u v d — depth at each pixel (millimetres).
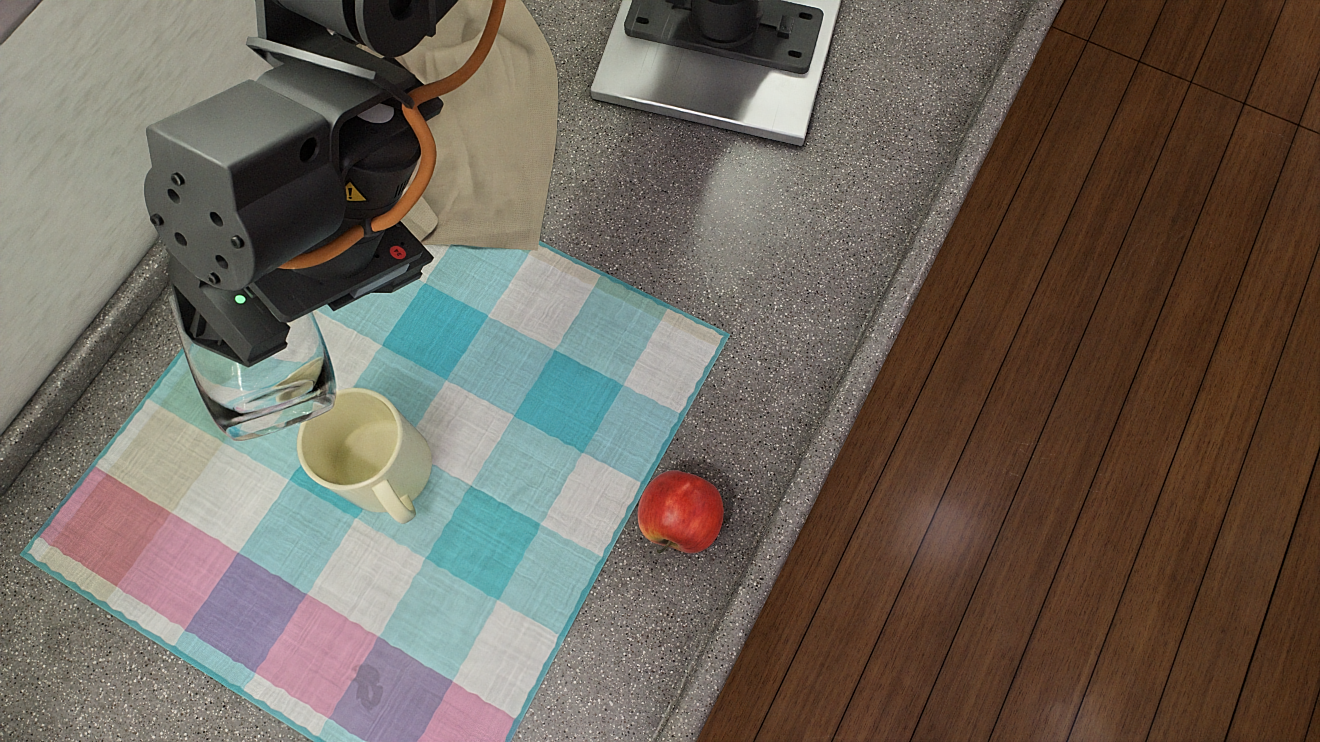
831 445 778
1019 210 1905
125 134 759
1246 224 1885
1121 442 1739
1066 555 1672
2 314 731
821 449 777
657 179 891
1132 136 1958
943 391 1779
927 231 843
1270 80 1998
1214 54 2022
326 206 414
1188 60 2019
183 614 762
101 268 801
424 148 453
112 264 810
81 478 802
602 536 777
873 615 1643
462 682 740
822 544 1686
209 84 816
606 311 845
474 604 760
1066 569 1664
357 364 832
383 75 433
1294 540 1673
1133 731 1572
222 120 381
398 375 828
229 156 365
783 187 885
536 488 792
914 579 1663
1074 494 1708
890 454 1740
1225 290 1837
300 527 784
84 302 801
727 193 884
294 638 754
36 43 654
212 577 772
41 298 758
